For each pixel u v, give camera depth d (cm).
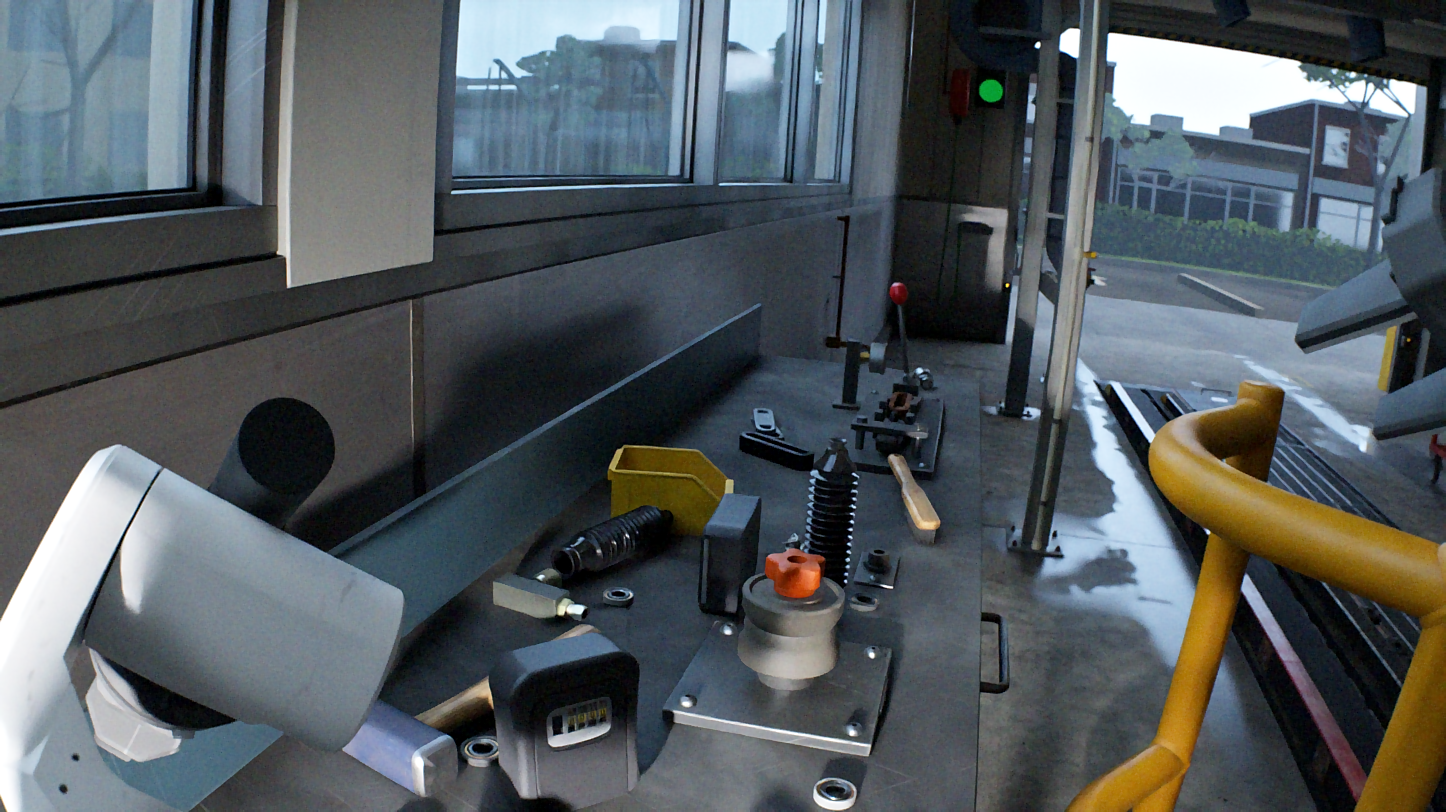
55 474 60.6
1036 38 519.2
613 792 64.8
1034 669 266.3
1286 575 335.0
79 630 25.3
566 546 100.2
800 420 171.5
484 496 99.2
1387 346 755.7
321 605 29.4
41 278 57.6
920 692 82.3
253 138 79.3
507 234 128.0
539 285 141.9
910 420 155.0
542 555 106.8
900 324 183.1
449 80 108.9
